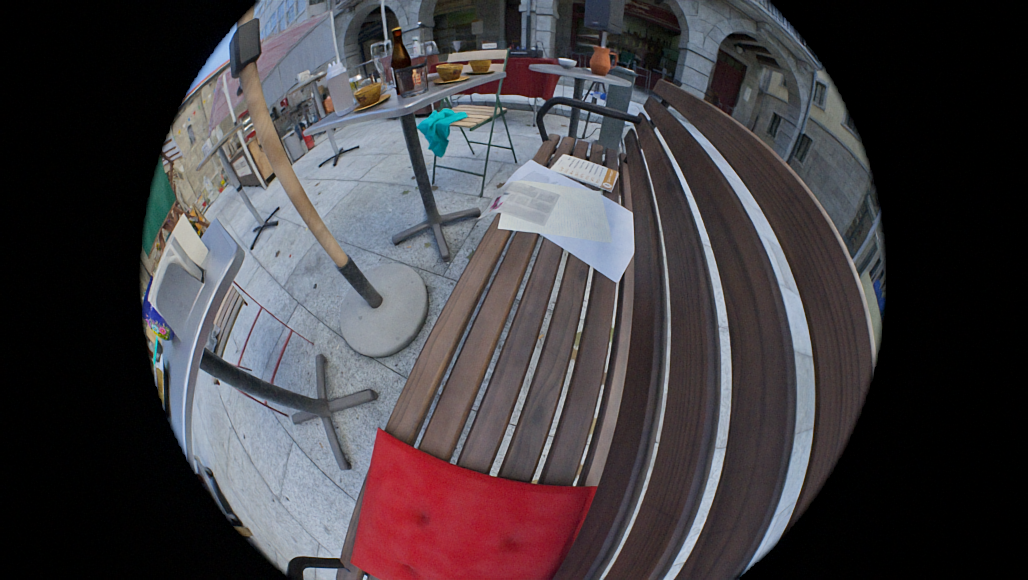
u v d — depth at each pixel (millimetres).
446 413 313
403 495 199
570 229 544
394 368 764
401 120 670
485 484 231
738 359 128
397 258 1069
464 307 420
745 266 153
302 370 703
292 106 2779
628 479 170
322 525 286
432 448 278
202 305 90
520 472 265
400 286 892
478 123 1013
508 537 172
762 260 131
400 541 142
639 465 175
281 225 1315
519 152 1701
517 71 1581
